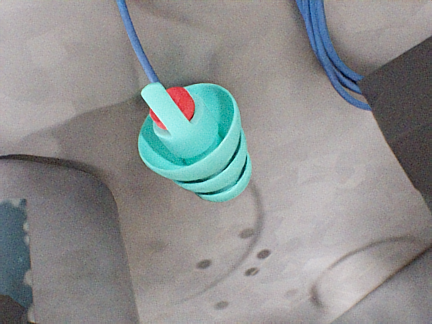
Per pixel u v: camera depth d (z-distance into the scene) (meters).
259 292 0.275
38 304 0.149
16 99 0.173
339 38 0.187
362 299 0.302
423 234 0.276
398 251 0.281
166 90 0.171
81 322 0.151
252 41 0.179
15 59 0.164
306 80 0.195
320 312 0.302
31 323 0.097
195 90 0.183
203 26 0.171
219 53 0.179
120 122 0.188
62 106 0.178
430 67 0.065
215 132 0.173
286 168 0.222
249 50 0.181
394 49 0.195
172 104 0.158
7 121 0.177
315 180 0.231
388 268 0.289
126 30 0.160
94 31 0.164
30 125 0.180
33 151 0.187
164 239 0.232
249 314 0.286
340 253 0.270
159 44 0.172
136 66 0.175
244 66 0.185
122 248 0.182
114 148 0.194
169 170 0.167
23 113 0.176
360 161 0.229
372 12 0.183
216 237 0.240
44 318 0.147
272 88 0.194
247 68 0.186
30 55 0.164
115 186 0.206
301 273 0.273
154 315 0.267
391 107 0.064
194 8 0.167
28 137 0.183
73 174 0.187
